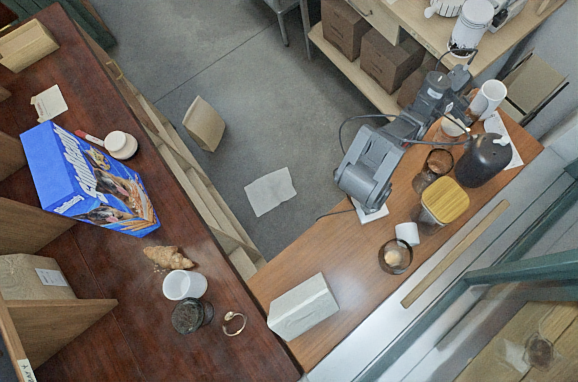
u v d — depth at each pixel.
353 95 2.124
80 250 0.907
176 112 2.130
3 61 1.067
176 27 2.368
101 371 0.803
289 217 1.871
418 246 0.845
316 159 1.984
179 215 0.928
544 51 1.367
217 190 1.941
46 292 0.780
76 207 0.663
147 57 2.287
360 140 0.486
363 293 0.812
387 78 1.727
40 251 0.908
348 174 0.500
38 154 0.653
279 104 2.122
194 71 2.233
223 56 2.268
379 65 1.706
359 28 1.705
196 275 0.815
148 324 0.835
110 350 0.818
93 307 0.778
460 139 0.941
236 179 1.960
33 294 0.753
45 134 0.668
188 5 2.434
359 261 0.838
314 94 2.137
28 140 0.665
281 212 1.882
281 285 0.826
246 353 0.805
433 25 1.144
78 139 0.751
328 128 2.051
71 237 0.918
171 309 0.845
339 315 0.798
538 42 1.365
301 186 1.930
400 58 1.612
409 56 1.615
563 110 1.463
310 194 1.912
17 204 0.763
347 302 0.807
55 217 0.862
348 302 0.807
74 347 0.824
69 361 0.814
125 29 2.379
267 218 1.874
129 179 0.892
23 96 1.083
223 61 2.252
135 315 0.844
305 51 2.254
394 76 1.663
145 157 0.992
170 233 0.912
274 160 1.992
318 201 1.896
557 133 1.038
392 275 0.824
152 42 2.330
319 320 0.702
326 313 0.695
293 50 2.261
